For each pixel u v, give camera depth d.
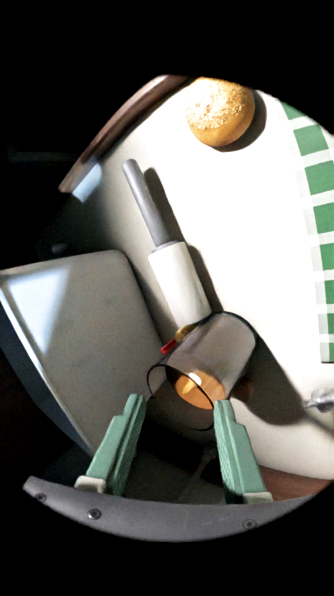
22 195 0.926
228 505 0.060
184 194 0.244
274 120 0.158
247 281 0.243
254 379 0.296
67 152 0.742
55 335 0.240
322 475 0.286
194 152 0.215
